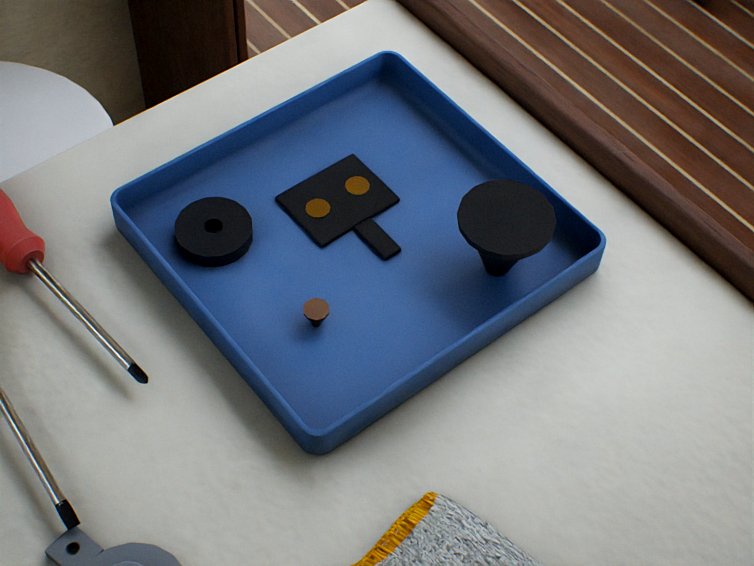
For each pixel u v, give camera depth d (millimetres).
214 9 1288
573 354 607
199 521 544
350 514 549
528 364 603
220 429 574
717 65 1944
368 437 574
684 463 572
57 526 540
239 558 534
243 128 663
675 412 589
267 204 655
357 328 608
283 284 623
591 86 1903
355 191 659
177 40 1423
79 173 669
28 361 593
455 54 740
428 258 637
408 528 535
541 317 621
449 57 738
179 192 658
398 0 770
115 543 537
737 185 1785
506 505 555
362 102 706
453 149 686
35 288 620
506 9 2009
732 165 1810
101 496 550
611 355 608
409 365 595
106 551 527
